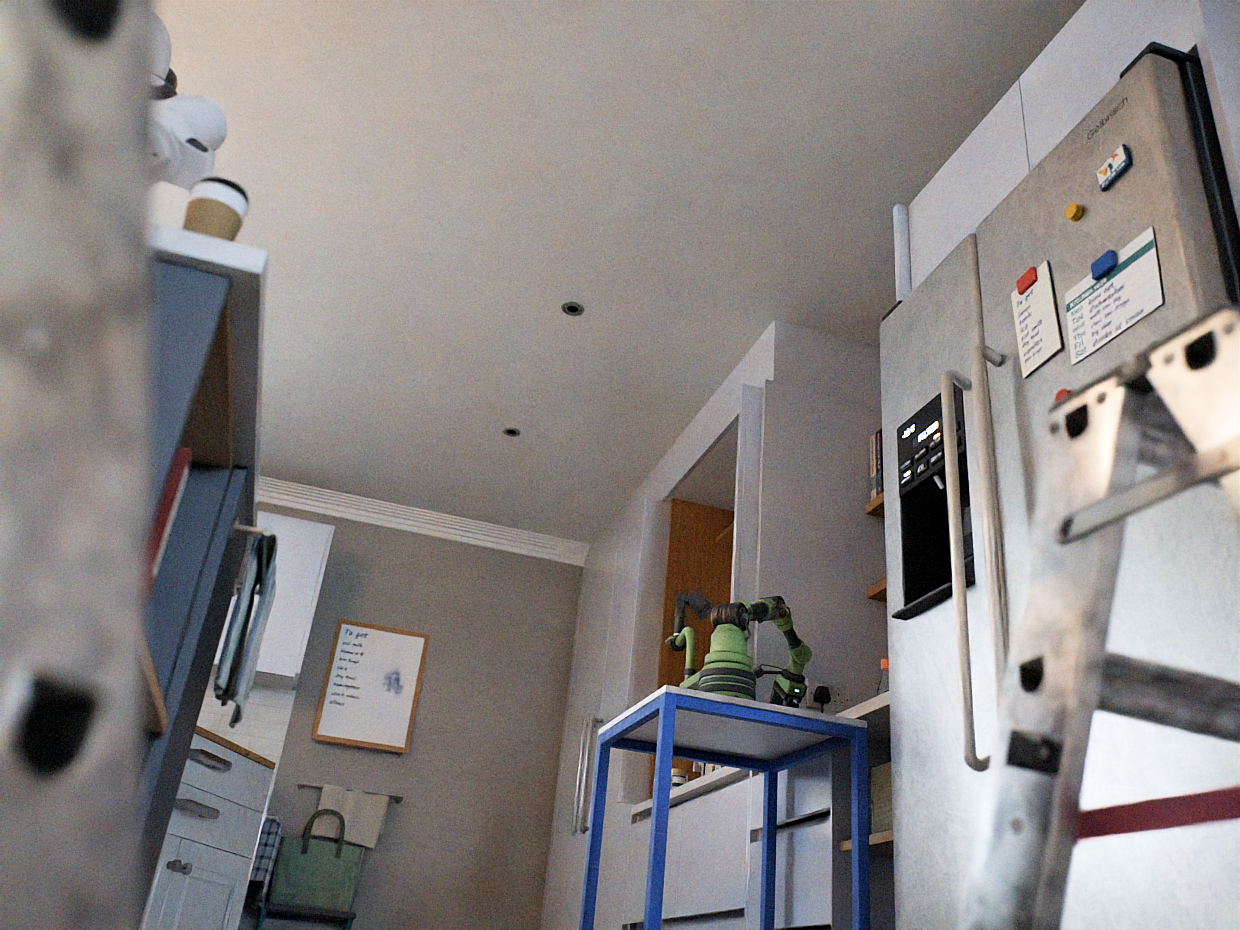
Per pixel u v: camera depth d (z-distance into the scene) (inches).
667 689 91.58
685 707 91.50
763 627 128.33
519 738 210.51
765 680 125.41
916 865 76.42
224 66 117.51
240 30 112.85
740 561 132.51
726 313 149.82
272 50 114.88
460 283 149.18
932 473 86.40
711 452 163.17
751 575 132.13
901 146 119.01
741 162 123.43
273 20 111.28
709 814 129.11
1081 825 35.77
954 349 87.59
